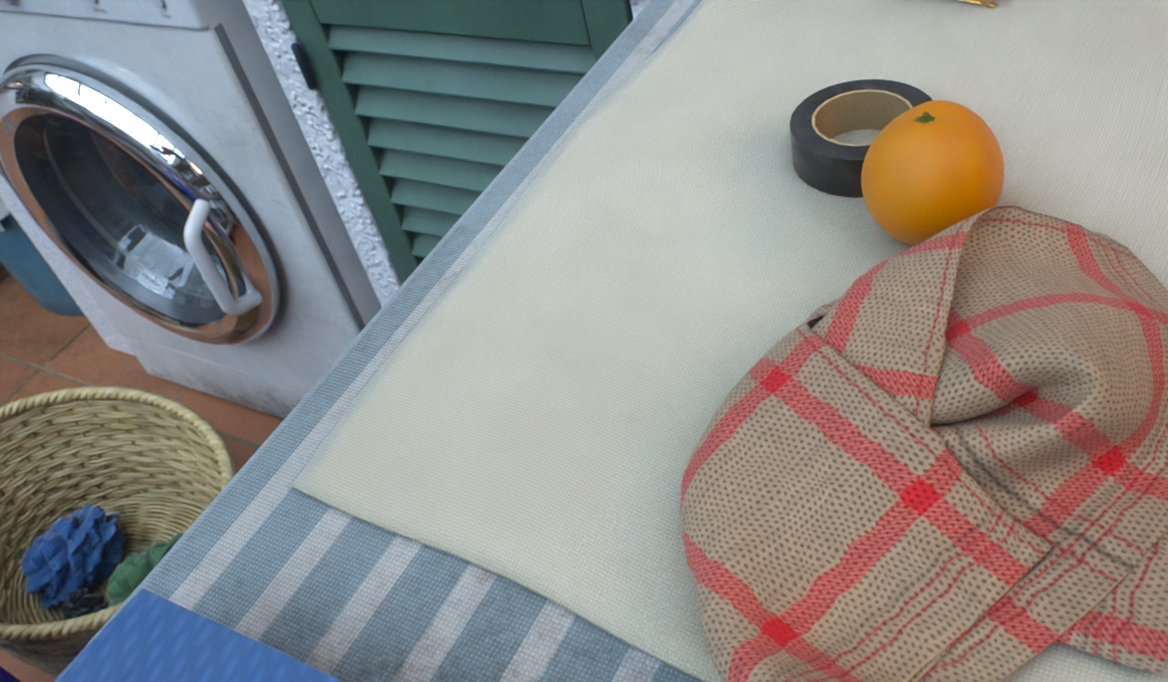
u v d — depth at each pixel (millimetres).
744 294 392
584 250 430
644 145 475
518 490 347
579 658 300
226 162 1213
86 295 1802
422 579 331
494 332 405
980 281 330
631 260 420
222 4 1066
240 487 377
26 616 1495
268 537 357
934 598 281
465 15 900
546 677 298
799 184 432
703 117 482
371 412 388
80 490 1608
